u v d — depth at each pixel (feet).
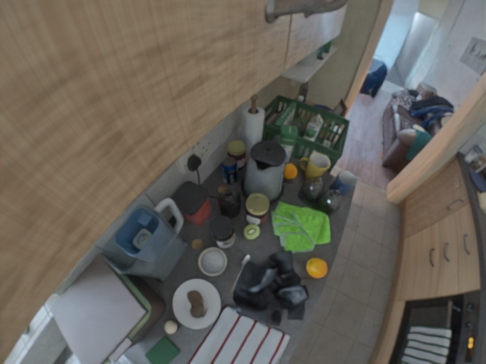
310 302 1.559
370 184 5.928
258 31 0.316
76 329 0.841
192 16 0.183
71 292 0.994
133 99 0.184
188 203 1.787
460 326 1.346
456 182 2.838
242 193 2.259
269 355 1.270
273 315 1.426
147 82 0.188
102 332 0.863
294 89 4.409
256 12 0.276
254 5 0.260
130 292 1.052
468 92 4.206
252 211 1.737
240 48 0.301
